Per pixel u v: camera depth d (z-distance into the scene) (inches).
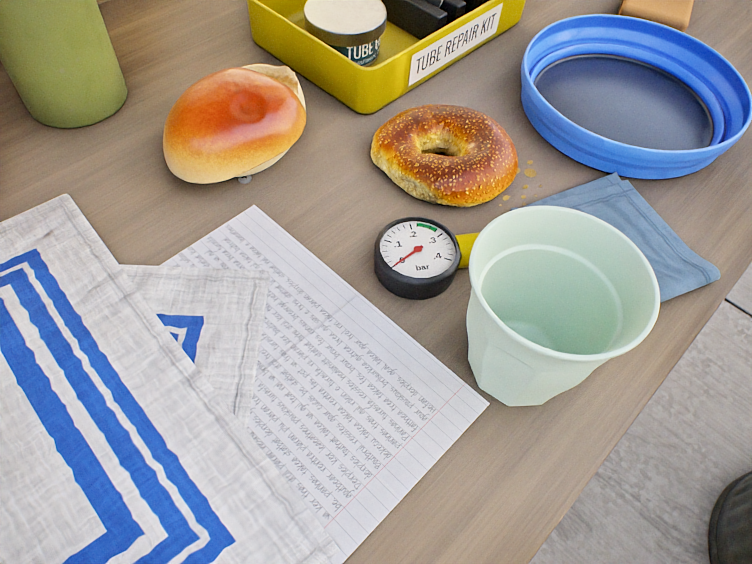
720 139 17.72
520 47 20.90
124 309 13.59
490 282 12.37
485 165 15.54
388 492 11.56
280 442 12.04
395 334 13.68
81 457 11.56
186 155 14.79
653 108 18.88
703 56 19.39
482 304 10.05
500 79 19.73
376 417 12.46
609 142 16.13
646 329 9.92
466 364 13.35
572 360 9.56
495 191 15.77
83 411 12.11
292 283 14.37
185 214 15.53
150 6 21.21
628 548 43.23
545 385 11.12
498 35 21.27
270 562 10.67
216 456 11.71
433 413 12.58
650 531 44.01
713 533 43.41
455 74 19.76
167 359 12.90
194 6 21.36
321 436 12.16
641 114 18.64
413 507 11.45
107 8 20.99
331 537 11.03
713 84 19.17
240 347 13.21
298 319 13.78
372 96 17.57
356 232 15.47
